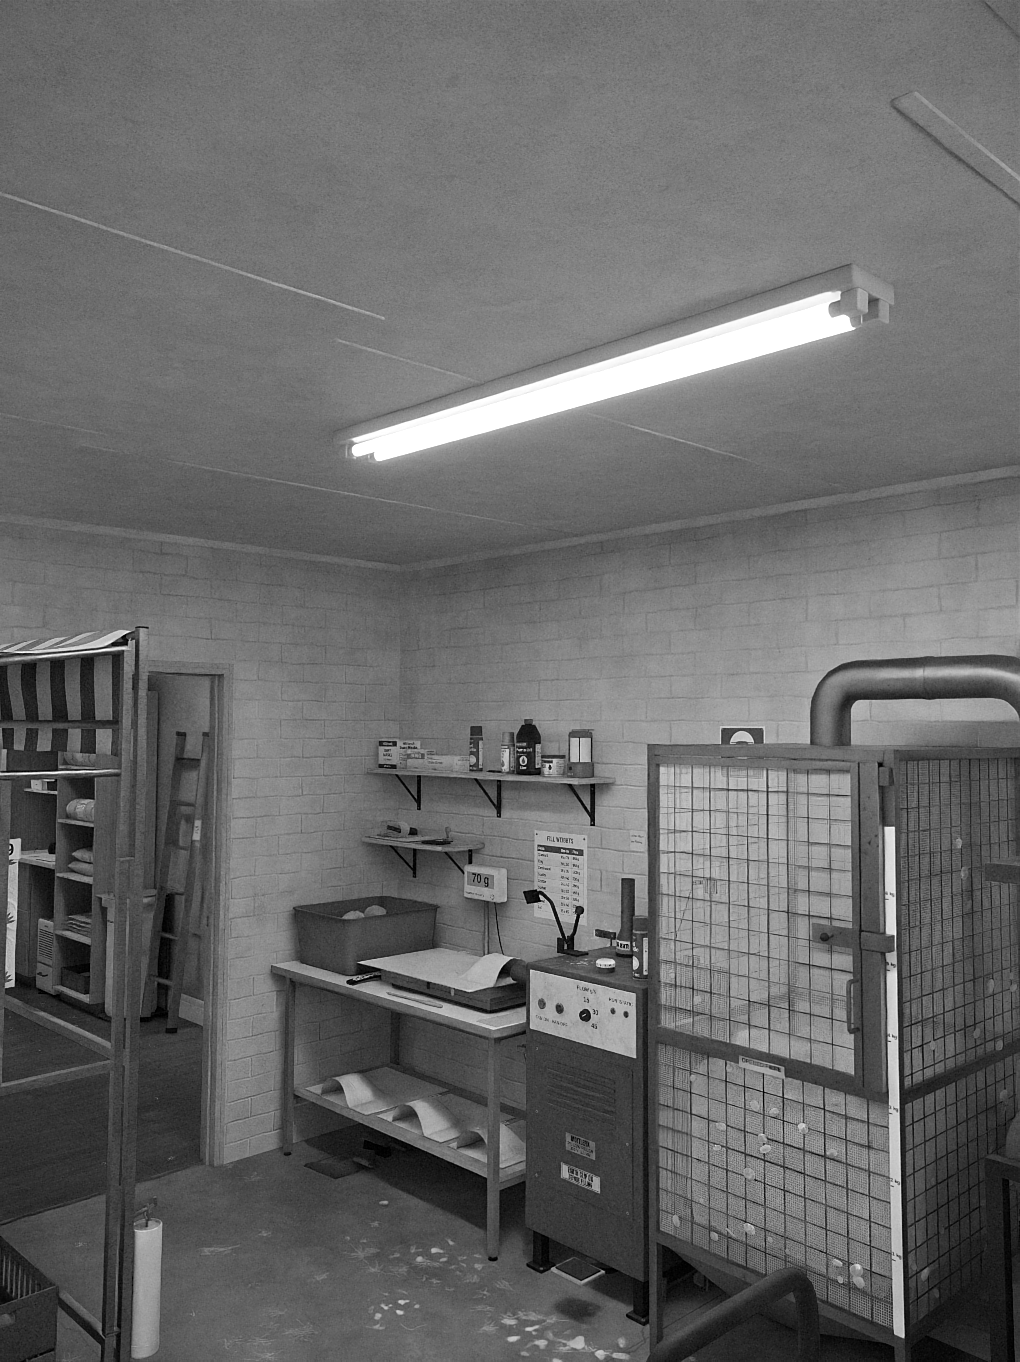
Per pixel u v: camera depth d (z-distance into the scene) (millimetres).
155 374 2506
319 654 5127
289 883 4984
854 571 3711
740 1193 3048
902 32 1272
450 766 4873
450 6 1226
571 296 2034
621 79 1359
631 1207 3522
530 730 4589
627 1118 3545
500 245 1822
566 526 4364
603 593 4506
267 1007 4892
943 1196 2950
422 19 1248
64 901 7564
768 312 2013
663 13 1236
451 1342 3387
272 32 1274
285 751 4988
